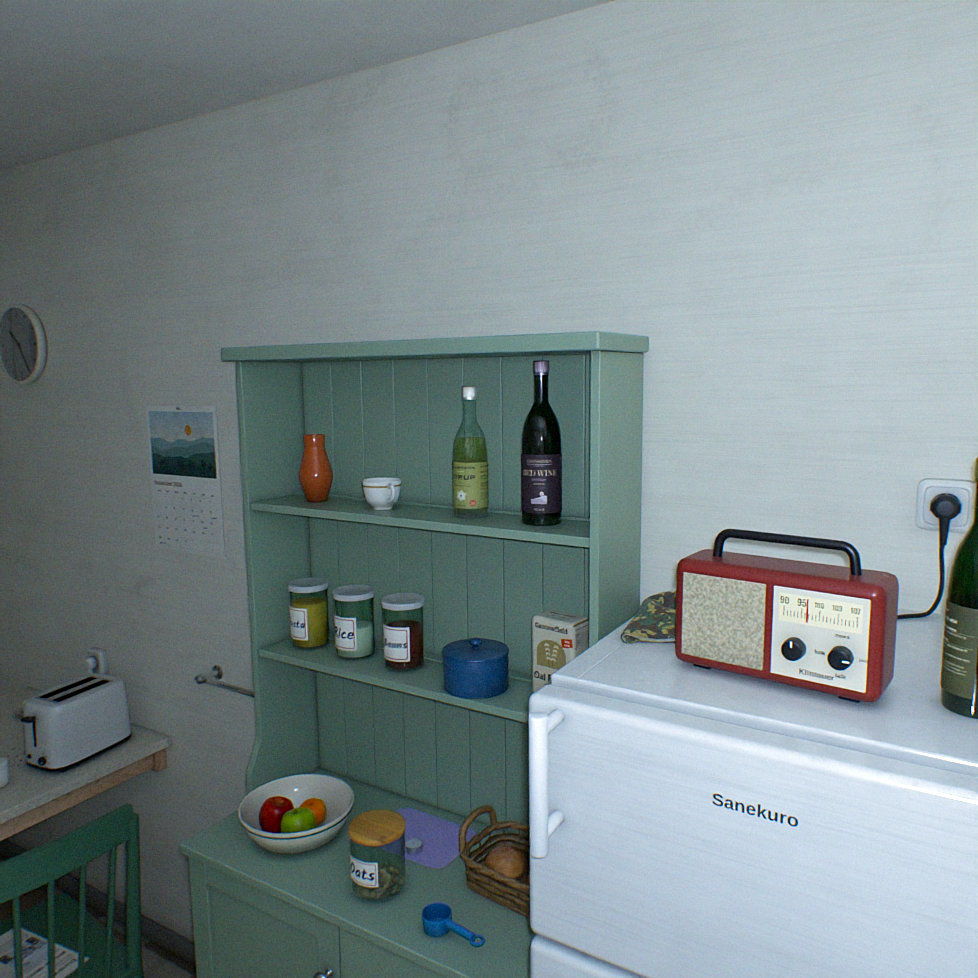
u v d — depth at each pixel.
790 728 0.864
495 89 1.576
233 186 1.991
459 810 1.817
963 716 0.876
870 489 1.308
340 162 1.803
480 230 1.634
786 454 1.371
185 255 2.117
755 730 0.857
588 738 0.925
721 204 1.376
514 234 1.594
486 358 1.628
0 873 1.569
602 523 1.351
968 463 1.230
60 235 2.401
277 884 1.579
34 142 2.230
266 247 1.957
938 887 0.745
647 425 1.497
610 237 1.489
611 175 1.473
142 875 2.607
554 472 1.459
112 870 1.769
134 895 1.828
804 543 0.954
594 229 1.504
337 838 1.734
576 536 1.370
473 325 1.671
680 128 1.396
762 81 1.317
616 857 0.925
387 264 1.769
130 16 1.466
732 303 1.387
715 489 1.444
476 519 1.544
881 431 1.289
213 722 2.307
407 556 1.804
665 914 0.901
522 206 1.577
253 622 1.833
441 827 1.765
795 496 1.372
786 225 1.325
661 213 1.433
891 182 1.237
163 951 2.557
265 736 1.880
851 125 1.256
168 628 2.364
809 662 0.927
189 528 2.243
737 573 0.971
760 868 0.835
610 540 1.386
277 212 1.924
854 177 1.263
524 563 1.642
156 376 2.245
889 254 1.251
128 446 2.355
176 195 2.106
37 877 1.621
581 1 1.430
